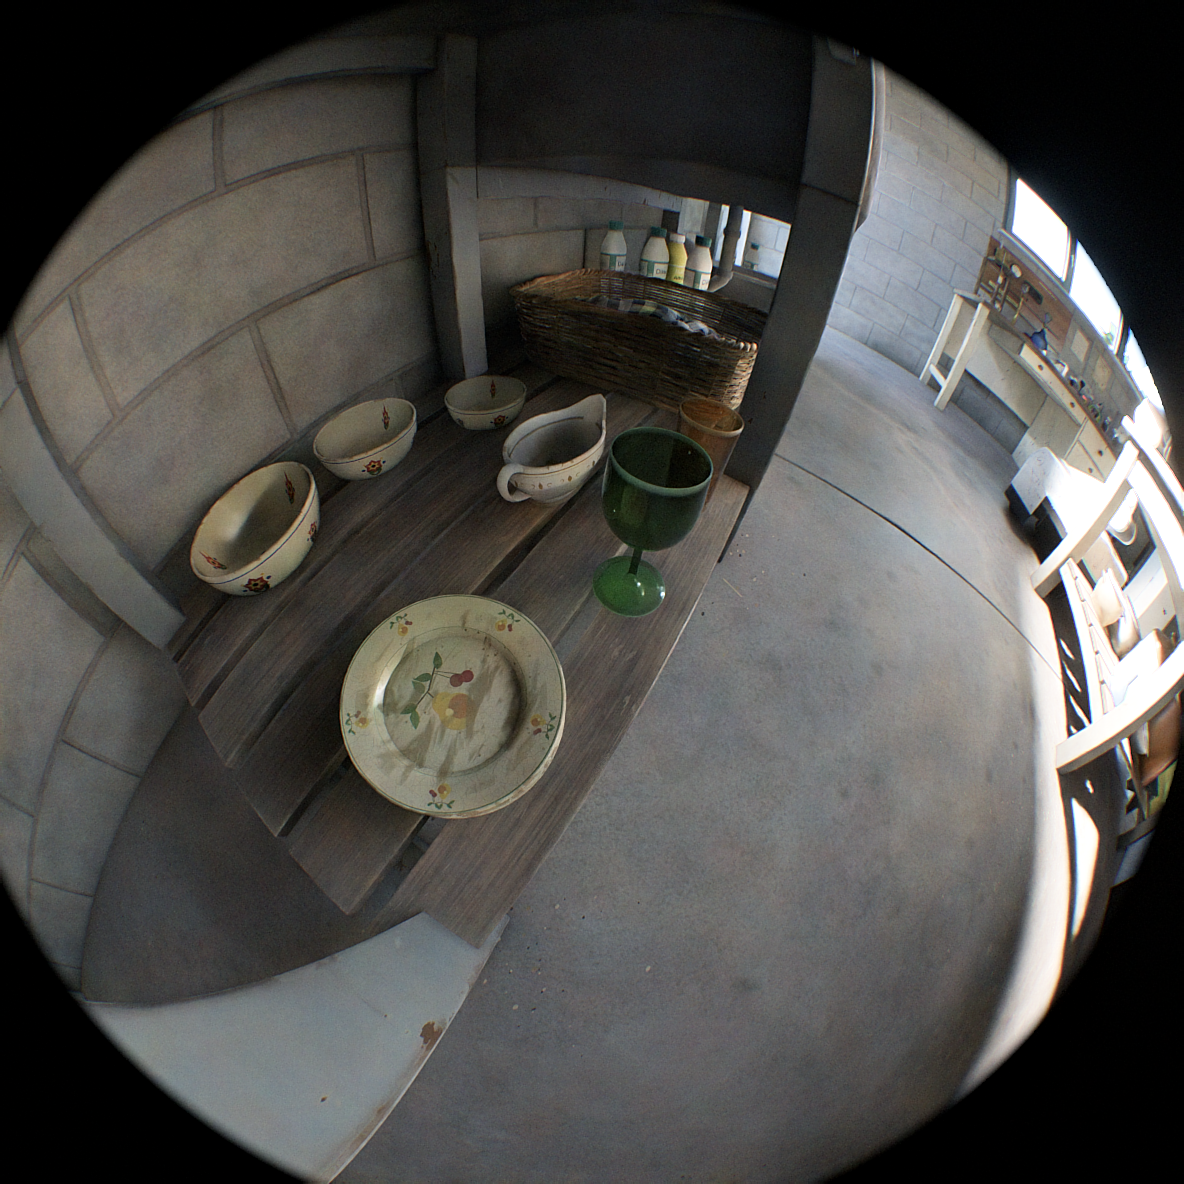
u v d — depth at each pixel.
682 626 0.352
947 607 0.575
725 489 0.458
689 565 0.389
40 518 0.100
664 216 0.799
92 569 0.185
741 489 0.460
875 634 0.536
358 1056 0.051
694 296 0.679
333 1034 0.055
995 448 1.286
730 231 0.623
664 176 0.357
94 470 0.179
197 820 0.334
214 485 0.359
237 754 0.267
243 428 0.360
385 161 0.240
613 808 0.407
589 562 0.387
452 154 0.255
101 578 0.200
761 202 0.380
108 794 0.261
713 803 0.408
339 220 0.274
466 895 0.228
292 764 0.267
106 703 0.266
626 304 0.559
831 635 0.533
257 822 0.355
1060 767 0.321
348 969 0.099
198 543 0.303
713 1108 0.162
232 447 0.359
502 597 0.362
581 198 0.512
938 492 0.810
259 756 0.265
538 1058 0.232
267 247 0.225
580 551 0.394
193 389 0.264
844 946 0.286
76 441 0.137
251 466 0.401
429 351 0.568
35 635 0.132
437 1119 0.149
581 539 0.402
